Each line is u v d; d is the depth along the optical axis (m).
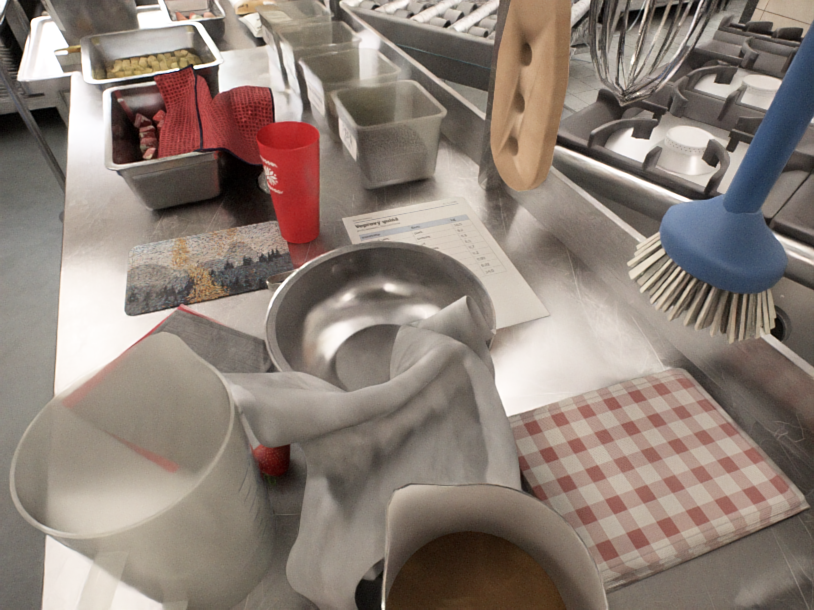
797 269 0.714
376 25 1.928
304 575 0.385
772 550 0.445
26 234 2.194
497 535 0.338
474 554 0.332
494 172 0.842
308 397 0.378
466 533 0.341
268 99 0.900
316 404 0.373
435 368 0.409
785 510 0.457
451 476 0.383
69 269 0.711
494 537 0.339
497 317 0.646
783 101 0.354
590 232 0.695
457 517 0.319
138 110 0.951
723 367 0.558
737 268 0.413
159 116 0.936
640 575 0.422
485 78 1.852
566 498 0.465
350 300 0.636
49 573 0.429
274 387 0.397
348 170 0.910
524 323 0.640
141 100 0.944
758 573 0.431
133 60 1.170
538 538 0.306
